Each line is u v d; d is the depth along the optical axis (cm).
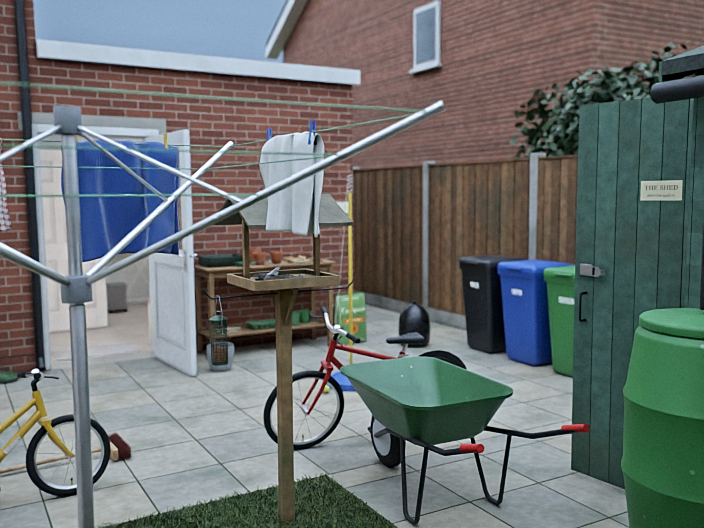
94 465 398.5
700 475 216.0
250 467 392.6
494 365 619.1
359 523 325.1
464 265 673.7
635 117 339.1
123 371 607.9
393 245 894.7
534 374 588.1
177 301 602.9
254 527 323.1
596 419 367.7
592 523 325.5
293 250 723.1
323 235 738.7
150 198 265.7
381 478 376.2
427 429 319.9
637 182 340.4
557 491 359.4
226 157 679.6
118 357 661.2
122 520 331.4
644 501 230.2
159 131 646.0
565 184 641.5
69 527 325.4
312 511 338.5
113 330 792.6
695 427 215.3
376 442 396.9
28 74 585.3
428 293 833.9
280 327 315.6
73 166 190.2
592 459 371.4
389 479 374.9
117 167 248.8
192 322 582.3
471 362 631.0
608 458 363.7
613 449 361.0
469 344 685.9
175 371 606.2
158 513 334.3
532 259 680.6
